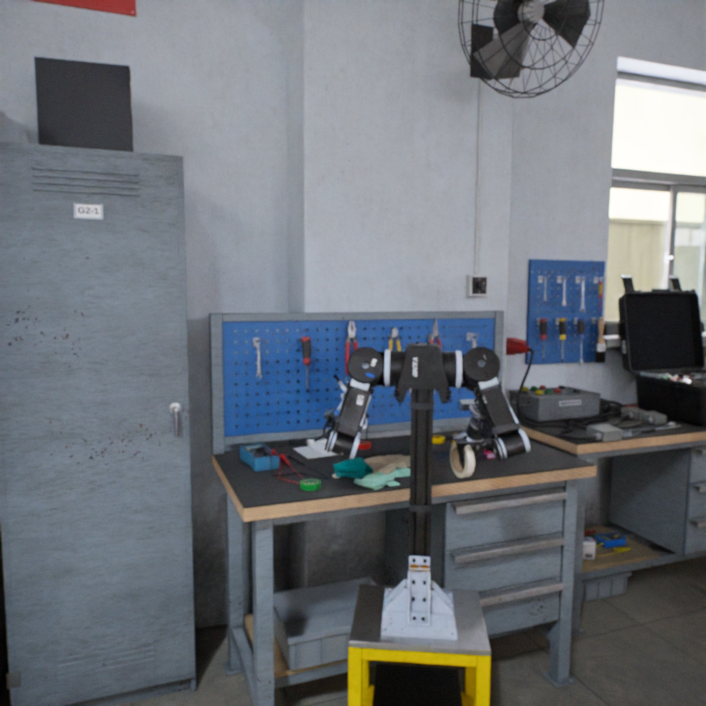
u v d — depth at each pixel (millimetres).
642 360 3054
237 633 2177
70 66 1978
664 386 2789
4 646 2113
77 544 1920
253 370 2204
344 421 1631
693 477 2653
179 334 1964
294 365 2256
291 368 2253
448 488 1877
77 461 1895
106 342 1889
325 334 2286
